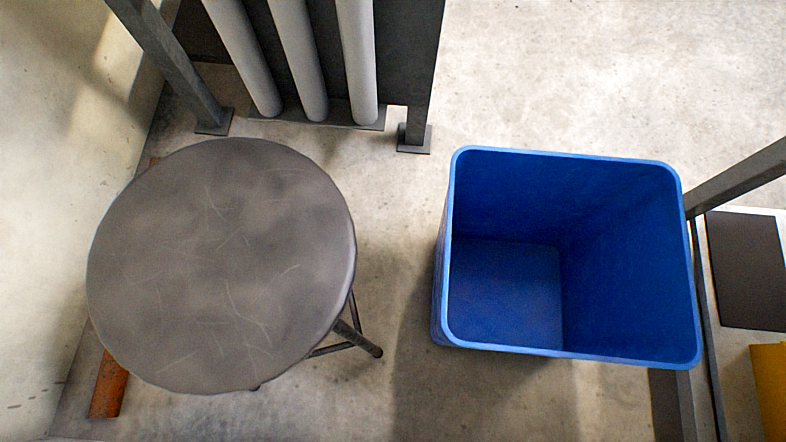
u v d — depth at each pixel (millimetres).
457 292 960
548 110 1121
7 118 720
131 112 1025
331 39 630
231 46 591
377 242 1003
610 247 772
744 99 1131
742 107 1123
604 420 880
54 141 816
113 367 864
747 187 710
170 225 489
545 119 1112
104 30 917
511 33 1202
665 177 633
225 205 497
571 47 1186
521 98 1133
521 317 942
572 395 895
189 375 436
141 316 455
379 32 607
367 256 992
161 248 480
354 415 882
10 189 736
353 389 898
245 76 653
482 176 710
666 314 605
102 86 925
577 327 865
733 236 837
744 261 821
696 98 1132
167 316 455
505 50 1183
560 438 869
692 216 845
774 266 817
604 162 632
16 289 766
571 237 916
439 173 1061
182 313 457
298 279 469
